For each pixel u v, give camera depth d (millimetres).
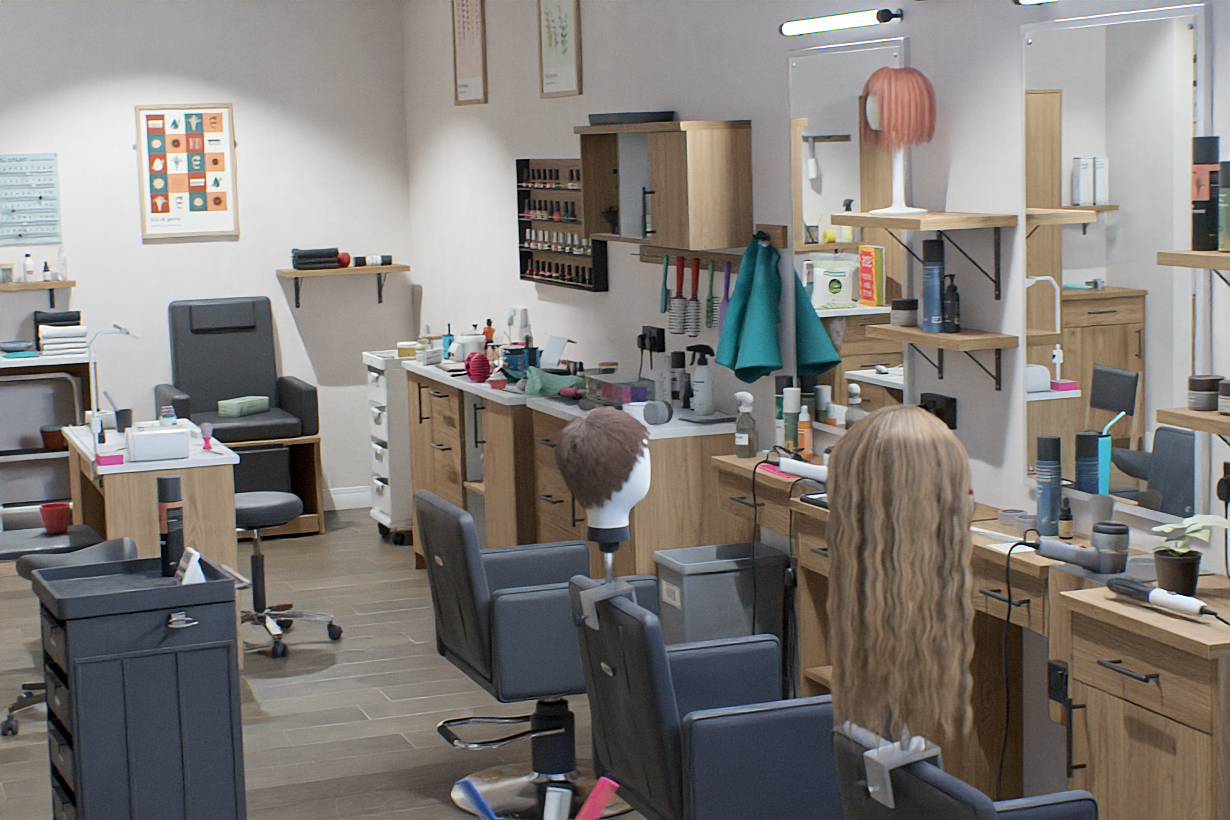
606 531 4532
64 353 9884
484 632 5666
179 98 10376
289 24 10519
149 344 10452
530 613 5638
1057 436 5104
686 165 6739
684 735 4369
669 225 6910
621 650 4513
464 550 5638
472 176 9736
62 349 9891
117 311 10383
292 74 10550
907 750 3267
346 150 10682
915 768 3288
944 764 5394
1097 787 4444
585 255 8270
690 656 4952
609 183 7708
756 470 6236
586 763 6238
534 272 8828
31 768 6438
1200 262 4336
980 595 5073
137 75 10297
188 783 4844
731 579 6633
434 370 8751
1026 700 5438
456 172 9976
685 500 6848
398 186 10791
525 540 7842
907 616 3214
